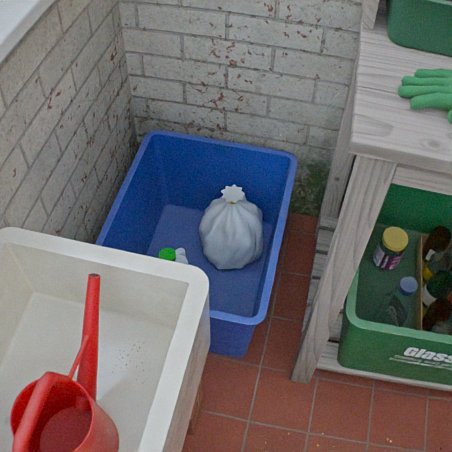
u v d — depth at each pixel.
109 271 0.814
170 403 0.670
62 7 0.931
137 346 0.897
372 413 1.282
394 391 1.318
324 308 0.999
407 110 0.656
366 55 0.727
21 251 0.833
